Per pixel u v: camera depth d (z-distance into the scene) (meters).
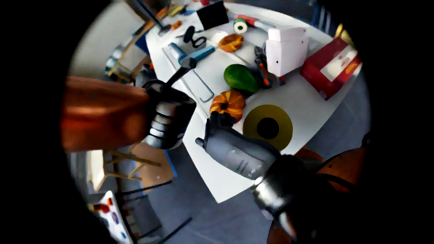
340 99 0.191
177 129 0.118
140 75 0.200
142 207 1.205
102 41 1.486
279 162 0.079
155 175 1.260
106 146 0.059
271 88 0.282
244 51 0.354
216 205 0.895
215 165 0.282
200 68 0.406
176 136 0.123
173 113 0.105
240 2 1.824
